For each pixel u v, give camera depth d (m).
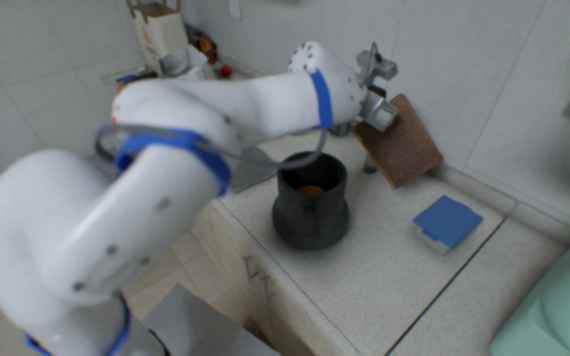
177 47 1.457
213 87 0.323
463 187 0.855
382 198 0.854
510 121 0.704
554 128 0.645
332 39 1.014
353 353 0.558
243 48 1.476
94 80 1.595
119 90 1.413
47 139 1.596
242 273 1.080
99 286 0.226
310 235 0.606
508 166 0.752
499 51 0.661
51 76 1.471
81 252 0.209
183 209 0.250
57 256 0.206
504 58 0.660
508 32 0.634
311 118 0.377
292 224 0.681
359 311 0.616
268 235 0.770
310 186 0.799
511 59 0.651
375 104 0.535
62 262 0.206
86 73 1.557
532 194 0.737
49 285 0.211
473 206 0.818
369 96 0.549
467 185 0.842
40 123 1.540
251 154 1.028
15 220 0.272
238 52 1.530
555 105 0.626
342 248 0.732
